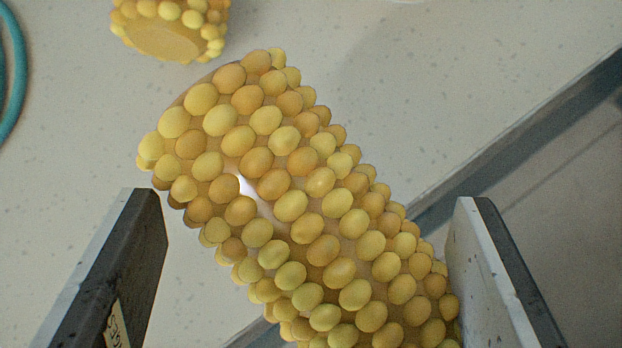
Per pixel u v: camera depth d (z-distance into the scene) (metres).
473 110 0.221
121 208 0.119
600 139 1.104
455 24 0.232
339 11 0.241
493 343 0.102
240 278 0.123
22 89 0.245
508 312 0.095
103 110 0.242
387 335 0.116
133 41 0.218
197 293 0.214
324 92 0.231
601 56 0.220
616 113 1.115
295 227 0.115
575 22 0.226
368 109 0.226
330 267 0.116
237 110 0.116
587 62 0.220
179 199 0.122
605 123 1.112
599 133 1.108
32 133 0.243
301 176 0.118
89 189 0.232
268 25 0.243
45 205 0.233
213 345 0.208
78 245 0.226
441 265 0.132
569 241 1.057
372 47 0.234
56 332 0.088
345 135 0.131
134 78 0.245
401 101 0.226
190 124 0.117
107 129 0.239
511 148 0.631
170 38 0.212
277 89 0.121
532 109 0.218
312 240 0.116
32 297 0.222
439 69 0.227
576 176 1.090
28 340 0.217
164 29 0.206
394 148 0.220
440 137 0.219
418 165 0.217
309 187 0.117
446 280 0.135
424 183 0.215
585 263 1.043
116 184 0.231
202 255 0.218
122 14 0.207
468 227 0.120
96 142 0.238
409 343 0.119
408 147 0.220
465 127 0.219
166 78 0.242
